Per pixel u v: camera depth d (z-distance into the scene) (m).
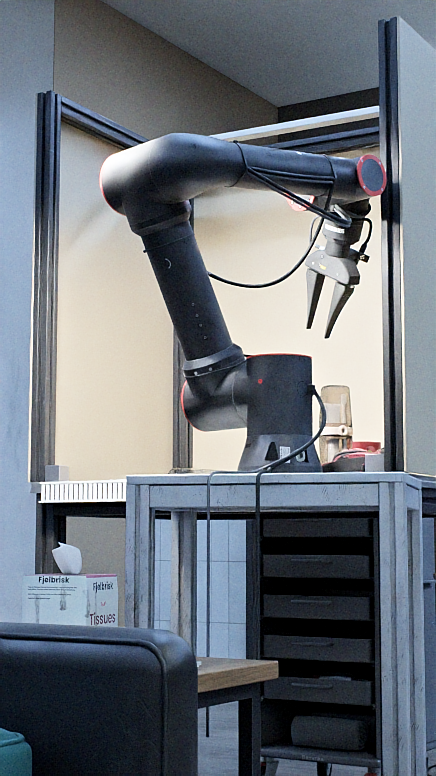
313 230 3.280
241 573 6.335
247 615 6.188
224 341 2.304
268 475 2.081
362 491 2.043
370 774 3.269
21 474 4.823
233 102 6.134
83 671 1.096
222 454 3.342
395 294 2.454
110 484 2.696
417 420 2.469
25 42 5.042
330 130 6.347
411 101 2.544
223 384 2.281
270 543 3.589
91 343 3.079
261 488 2.084
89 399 3.058
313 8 5.319
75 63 5.070
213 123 5.960
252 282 3.353
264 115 6.393
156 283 3.353
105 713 1.080
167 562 6.568
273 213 3.343
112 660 1.086
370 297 3.181
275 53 5.808
